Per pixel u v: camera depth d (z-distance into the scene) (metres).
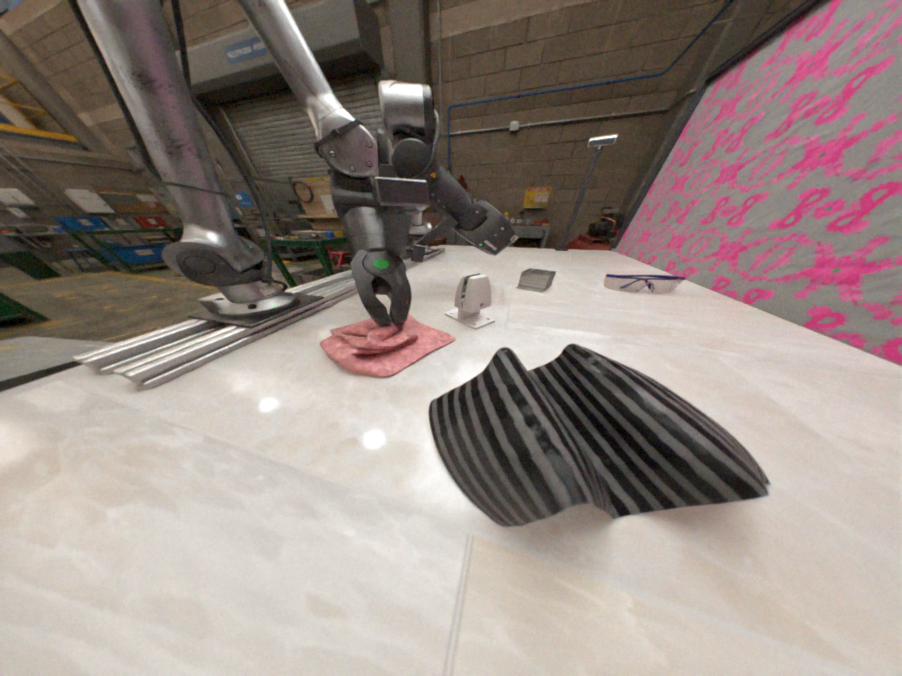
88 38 0.178
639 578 0.104
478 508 0.128
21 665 0.084
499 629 0.091
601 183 2.692
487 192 3.131
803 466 0.149
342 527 0.121
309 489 0.138
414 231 0.787
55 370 0.675
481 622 0.092
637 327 0.335
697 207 0.593
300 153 3.490
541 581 0.103
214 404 0.200
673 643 0.088
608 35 1.979
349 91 2.765
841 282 0.306
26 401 0.204
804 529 0.119
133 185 4.889
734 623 0.092
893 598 0.098
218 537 0.117
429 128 0.295
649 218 0.807
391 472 0.147
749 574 0.105
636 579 0.103
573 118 2.390
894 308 0.260
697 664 0.084
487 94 2.463
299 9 2.177
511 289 0.508
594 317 0.368
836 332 0.300
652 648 0.087
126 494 0.135
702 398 0.205
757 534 0.118
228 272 0.258
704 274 0.525
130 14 0.160
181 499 0.133
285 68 0.203
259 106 3.203
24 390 0.220
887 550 0.112
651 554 0.111
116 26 0.159
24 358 0.701
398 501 0.132
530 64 2.226
